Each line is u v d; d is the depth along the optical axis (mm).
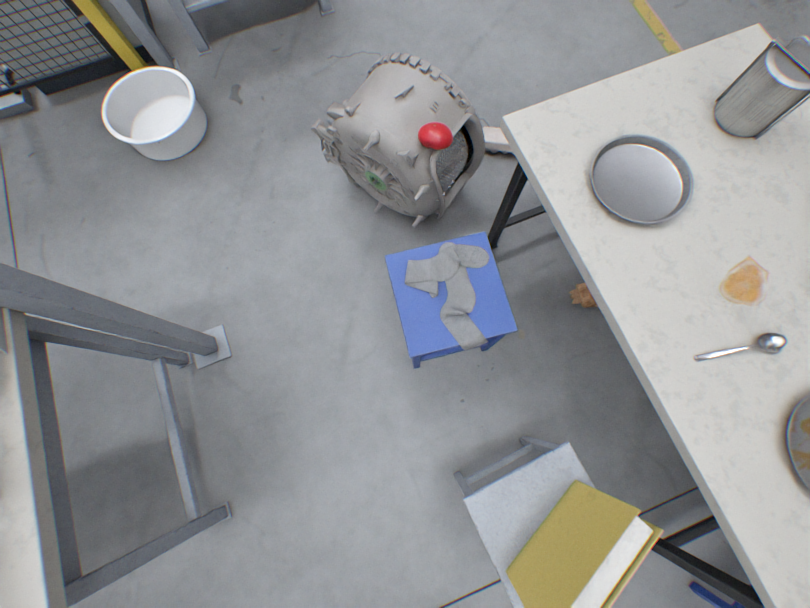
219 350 1617
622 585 715
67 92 1985
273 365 1605
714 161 968
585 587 713
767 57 850
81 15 1638
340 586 1395
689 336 857
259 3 2115
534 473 1057
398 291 1198
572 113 1013
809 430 801
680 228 924
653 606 1362
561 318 1633
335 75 1981
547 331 1620
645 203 940
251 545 1435
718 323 863
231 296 1686
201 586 1404
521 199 1780
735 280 888
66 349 1639
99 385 1597
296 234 1756
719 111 979
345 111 1328
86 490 1494
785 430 803
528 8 2070
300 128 1902
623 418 1525
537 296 1660
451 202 1631
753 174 957
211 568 1418
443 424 1532
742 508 768
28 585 713
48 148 1900
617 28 2024
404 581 1396
